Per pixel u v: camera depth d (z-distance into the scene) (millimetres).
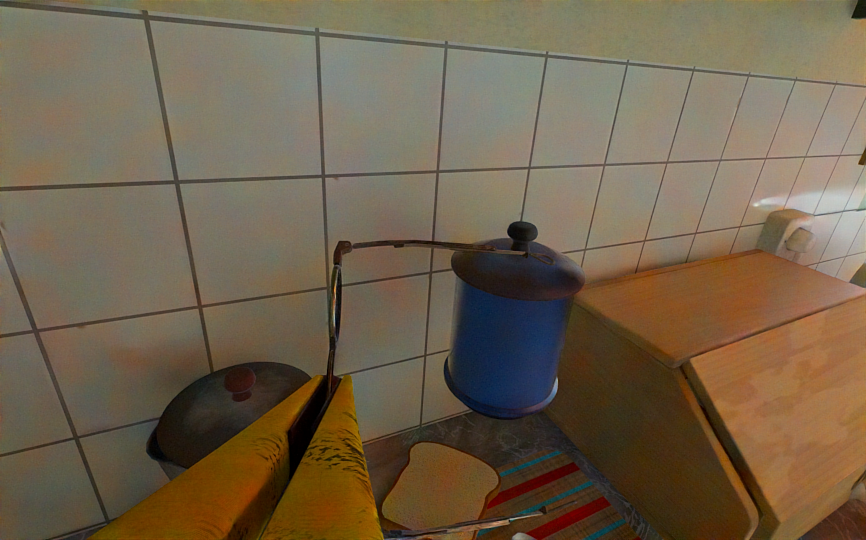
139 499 423
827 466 401
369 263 428
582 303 503
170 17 287
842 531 469
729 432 383
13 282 308
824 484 390
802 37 587
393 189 407
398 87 371
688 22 491
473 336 321
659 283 553
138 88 295
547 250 333
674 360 407
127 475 407
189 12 297
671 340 435
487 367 323
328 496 98
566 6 417
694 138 563
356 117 366
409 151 399
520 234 313
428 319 490
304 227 385
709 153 588
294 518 91
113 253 328
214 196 343
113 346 355
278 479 122
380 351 479
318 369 452
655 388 429
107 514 414
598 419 505
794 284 581
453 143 415
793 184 715
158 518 90
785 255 731
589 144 489
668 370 413
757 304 520
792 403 426
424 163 410
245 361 412
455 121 407
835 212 822
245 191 351
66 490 387
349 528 88
